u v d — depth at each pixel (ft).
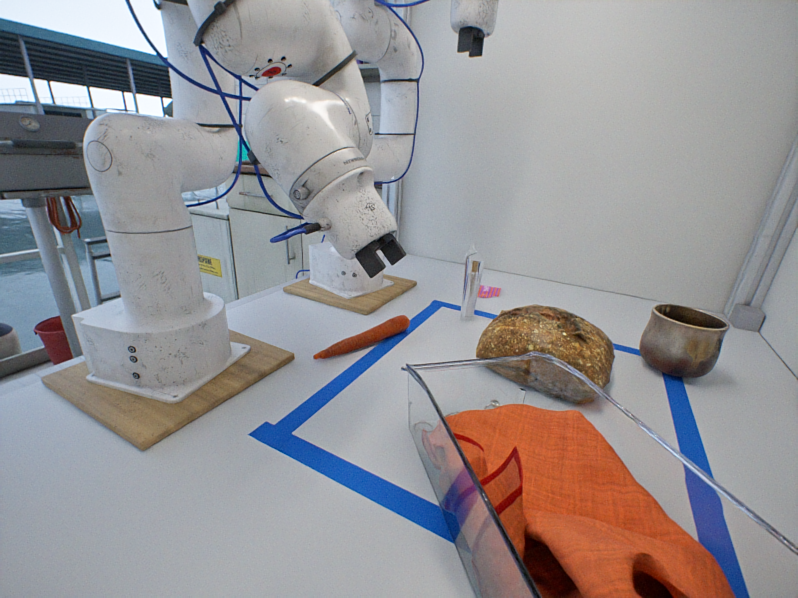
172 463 1.111
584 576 0.584
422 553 0.901
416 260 3.324
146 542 0.891
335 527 0.951
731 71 2.141
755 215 2.281
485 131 2.868
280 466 1.122
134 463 1.103
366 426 1.303
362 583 0.832
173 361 1.331
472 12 1.495
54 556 0.850
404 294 2.521
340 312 2.190
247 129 1.053
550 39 2.498
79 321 1.352
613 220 2.645
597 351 1.471
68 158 4.023
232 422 1.286
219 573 0.836
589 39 2.400
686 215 2.441
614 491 0.911
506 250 3.072
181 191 1.372
